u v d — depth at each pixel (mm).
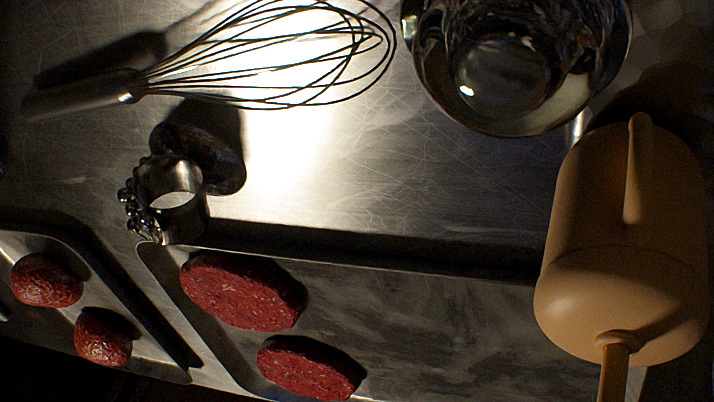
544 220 377
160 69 354
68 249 594
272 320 538
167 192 433
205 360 712
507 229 393
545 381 519
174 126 406
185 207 387
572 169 293
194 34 345
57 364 3136
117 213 519
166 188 429
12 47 397
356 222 432
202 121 399
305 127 377
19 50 397
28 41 388
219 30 297
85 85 372
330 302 519
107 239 560
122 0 340
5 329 884
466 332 494
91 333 674
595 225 258
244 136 399
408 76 326
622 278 239
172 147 411
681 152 278
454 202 388
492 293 444
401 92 335
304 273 496
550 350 479
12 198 559
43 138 468
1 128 475
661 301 237
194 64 363
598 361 277
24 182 529
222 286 514
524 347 487
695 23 255
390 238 435
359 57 325
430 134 352
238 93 371
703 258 255
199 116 396
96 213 530
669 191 262
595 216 262
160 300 624
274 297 509
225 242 482
